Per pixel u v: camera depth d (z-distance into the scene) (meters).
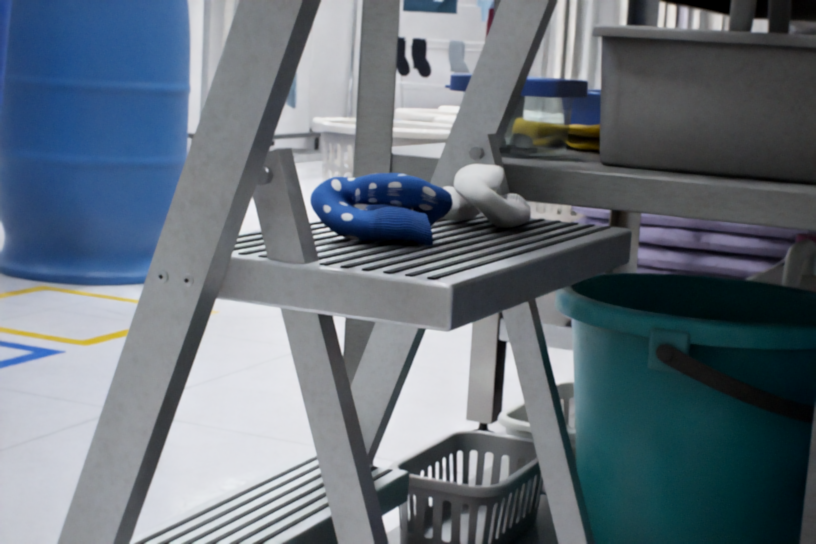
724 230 2.157
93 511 0.922
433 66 7.989
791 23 3.677
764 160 1.212
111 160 3.398
